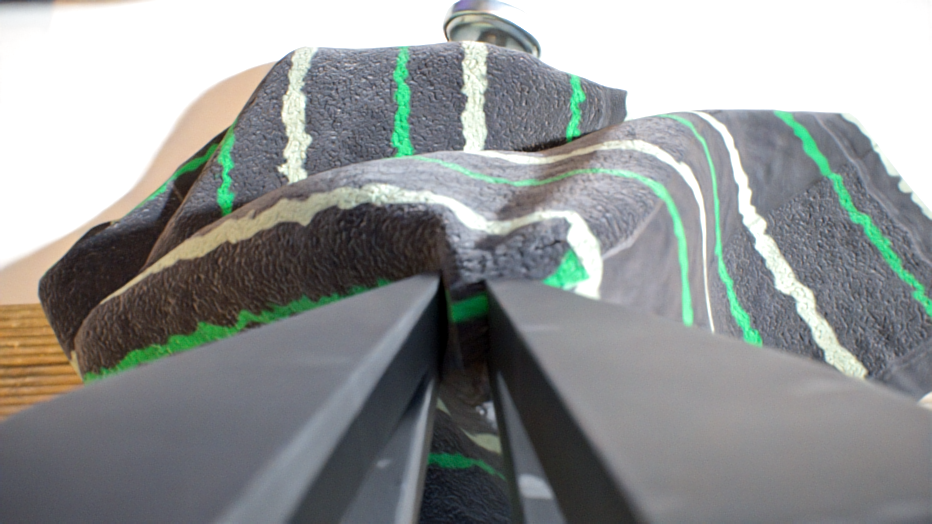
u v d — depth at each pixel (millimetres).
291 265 118
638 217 109
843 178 183
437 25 202
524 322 63
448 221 98
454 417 106
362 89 172
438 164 134
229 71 198
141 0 206
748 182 176
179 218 169
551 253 89
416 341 75
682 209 123
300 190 124
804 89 194
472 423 102
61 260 164
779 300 173
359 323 65
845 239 179
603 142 141
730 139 172
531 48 178
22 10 205
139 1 205
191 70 199
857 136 186
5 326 177
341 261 112
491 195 121
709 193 152
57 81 198
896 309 173
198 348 56
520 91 171
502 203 117
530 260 88
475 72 169
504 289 80
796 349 170
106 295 165
